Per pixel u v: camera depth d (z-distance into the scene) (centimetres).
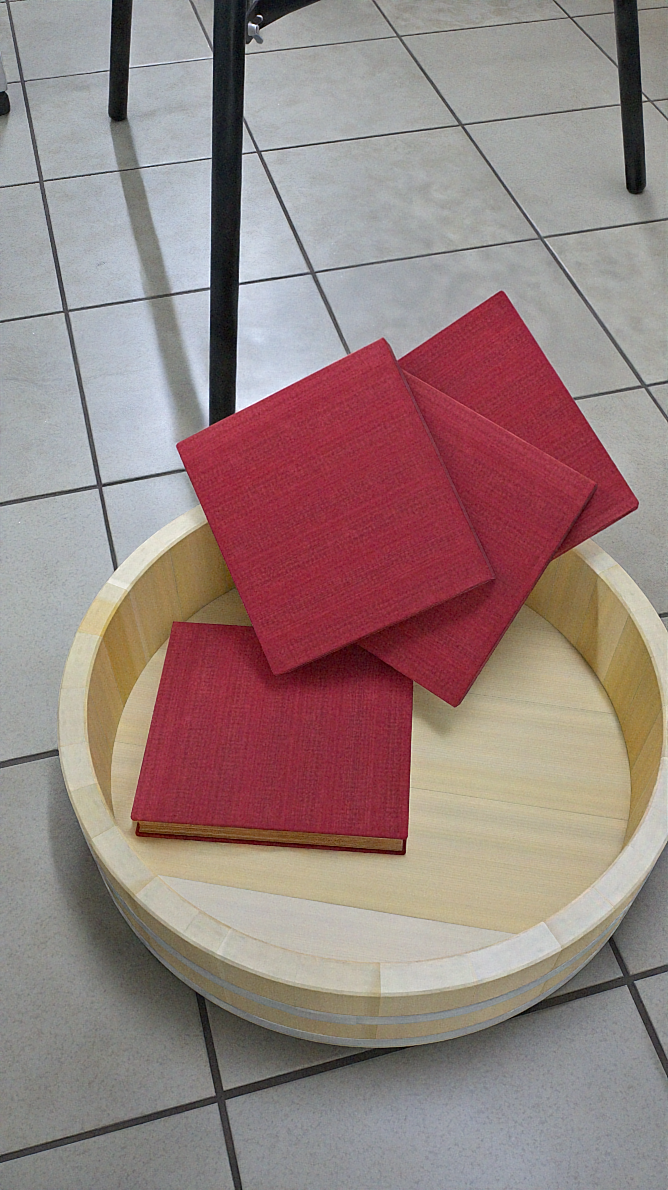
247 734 86.8
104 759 85.2
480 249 137.3
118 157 151.0
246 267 134.5
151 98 162.0
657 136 155.9
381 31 177.0
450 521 84.7
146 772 84.4
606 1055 75.4
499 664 94.7
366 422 86.3
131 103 160.9
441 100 162.2
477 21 179.7
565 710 91.8
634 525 107.3
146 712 91.3
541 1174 70.6
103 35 175.4
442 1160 71.1
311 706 88.6
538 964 68.6
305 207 143.2
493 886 81.7
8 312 128.4
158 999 77.6
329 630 86.9
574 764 88.5
